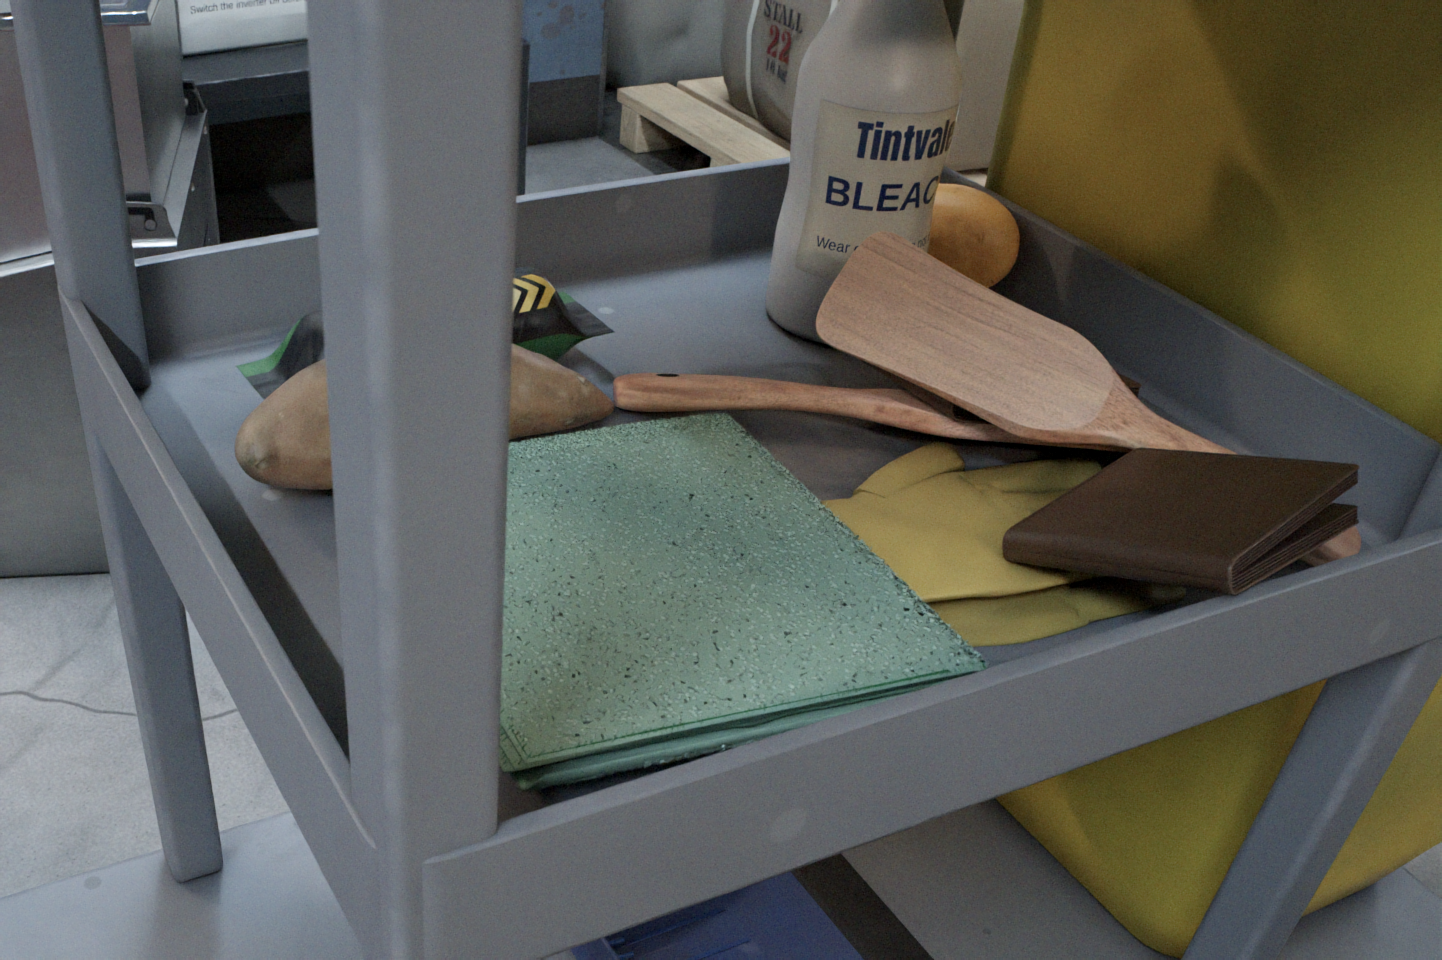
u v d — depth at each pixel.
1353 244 0.631
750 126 2.351
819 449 0.692
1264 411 0.683
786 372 0.750
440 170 0.279
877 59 0.672
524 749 0.484
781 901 0.963
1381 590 0.555
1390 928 0.960
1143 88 0.708
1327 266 0.647
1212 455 0.595
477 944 0.446
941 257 0.790
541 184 2.359
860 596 0.554
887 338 0.642
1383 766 0.674
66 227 0.656
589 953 0.904
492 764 0.400
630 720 0.496
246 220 2.228
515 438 0.693
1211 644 0.523
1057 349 0.645
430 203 0.283
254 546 0.622
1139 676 0.515
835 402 0.687
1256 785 0.786
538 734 0.490
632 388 0.696
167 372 0.739
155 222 1.265
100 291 0.683
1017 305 0.657
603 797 0.432
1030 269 0.796
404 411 0.313
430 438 0.320
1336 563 0.536
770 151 2.242
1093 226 0.768
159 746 0.883
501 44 0.267
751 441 0.640
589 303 0.807
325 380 0.621
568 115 2.493
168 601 0.817
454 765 0.392
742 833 0.469
